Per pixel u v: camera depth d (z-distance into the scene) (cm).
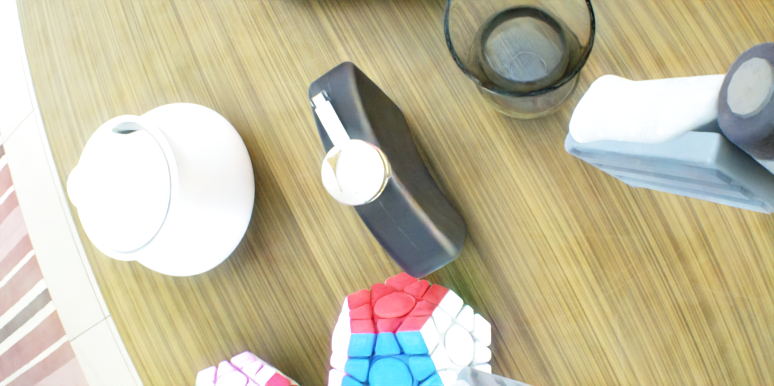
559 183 29.6
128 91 36.5
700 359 27.5
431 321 24.9
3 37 141.4
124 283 36.4
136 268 36.1
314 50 33.0
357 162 21.6
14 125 138.3
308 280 33.0
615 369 28.7
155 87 35.8
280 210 33.4
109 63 37.0
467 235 30.8
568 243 29.5
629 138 7.0
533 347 29.9
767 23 26.5
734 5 27.0
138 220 25.7
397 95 31.8
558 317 29.6
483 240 30.6
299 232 33.1
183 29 35.4
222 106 34.5
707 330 27.5
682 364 27.8
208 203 28.5
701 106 5.7
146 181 25.6
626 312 28.7
